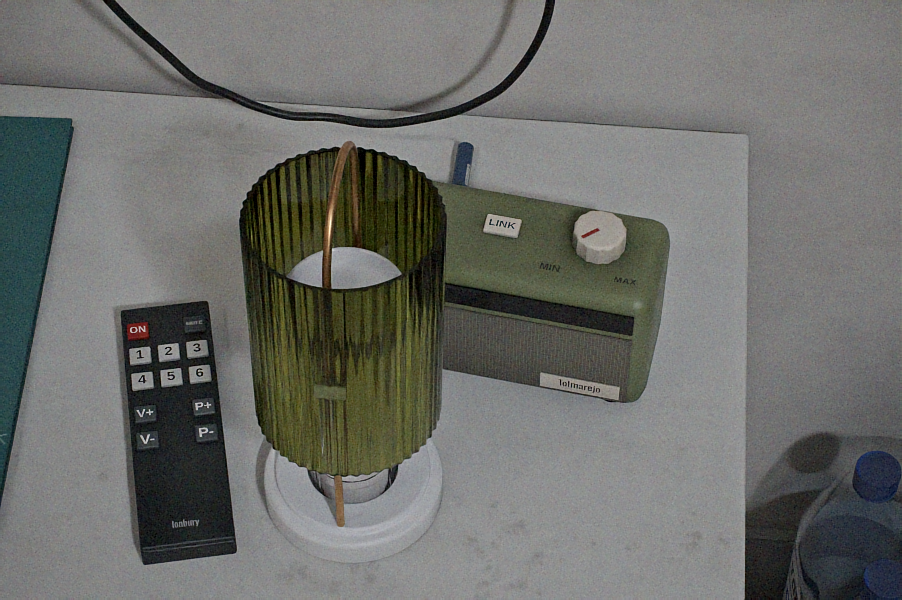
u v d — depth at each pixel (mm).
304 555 1257
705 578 1249
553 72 1452
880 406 1690
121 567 1252
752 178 1511
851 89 1440
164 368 1317
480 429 1312
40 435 1308
